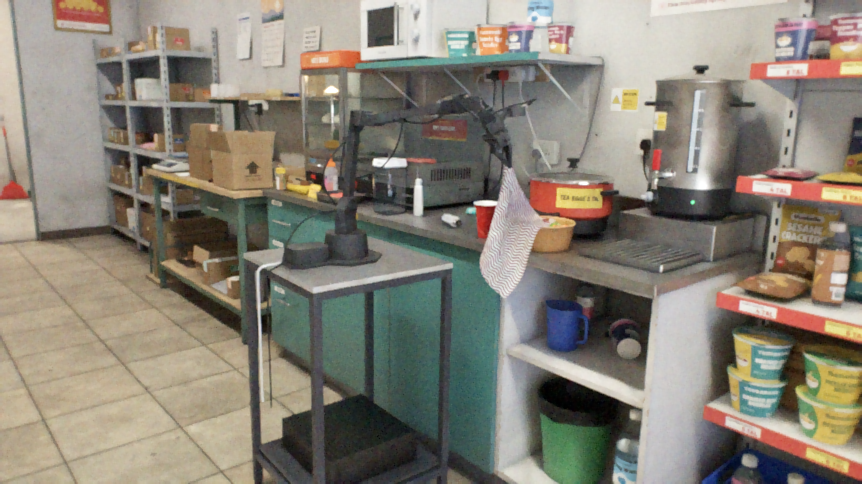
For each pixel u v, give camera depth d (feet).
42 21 18.020
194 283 12.630
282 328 10.143
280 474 6.471
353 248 6.137
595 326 7.167
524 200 6.141
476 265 6.520
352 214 6.276
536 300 6.679
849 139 5.433
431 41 8.004
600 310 7.513
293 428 6.616
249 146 10.623
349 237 6.107
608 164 7.427
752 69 5.119
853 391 4.891
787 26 4.947
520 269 5.925
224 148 10.643
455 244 6.630
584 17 7.439
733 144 5.822
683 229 5.847
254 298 6.545
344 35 11.237
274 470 6.539
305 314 9.492
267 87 13.690
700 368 5.750
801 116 5.692
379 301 7.951
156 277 14.814
